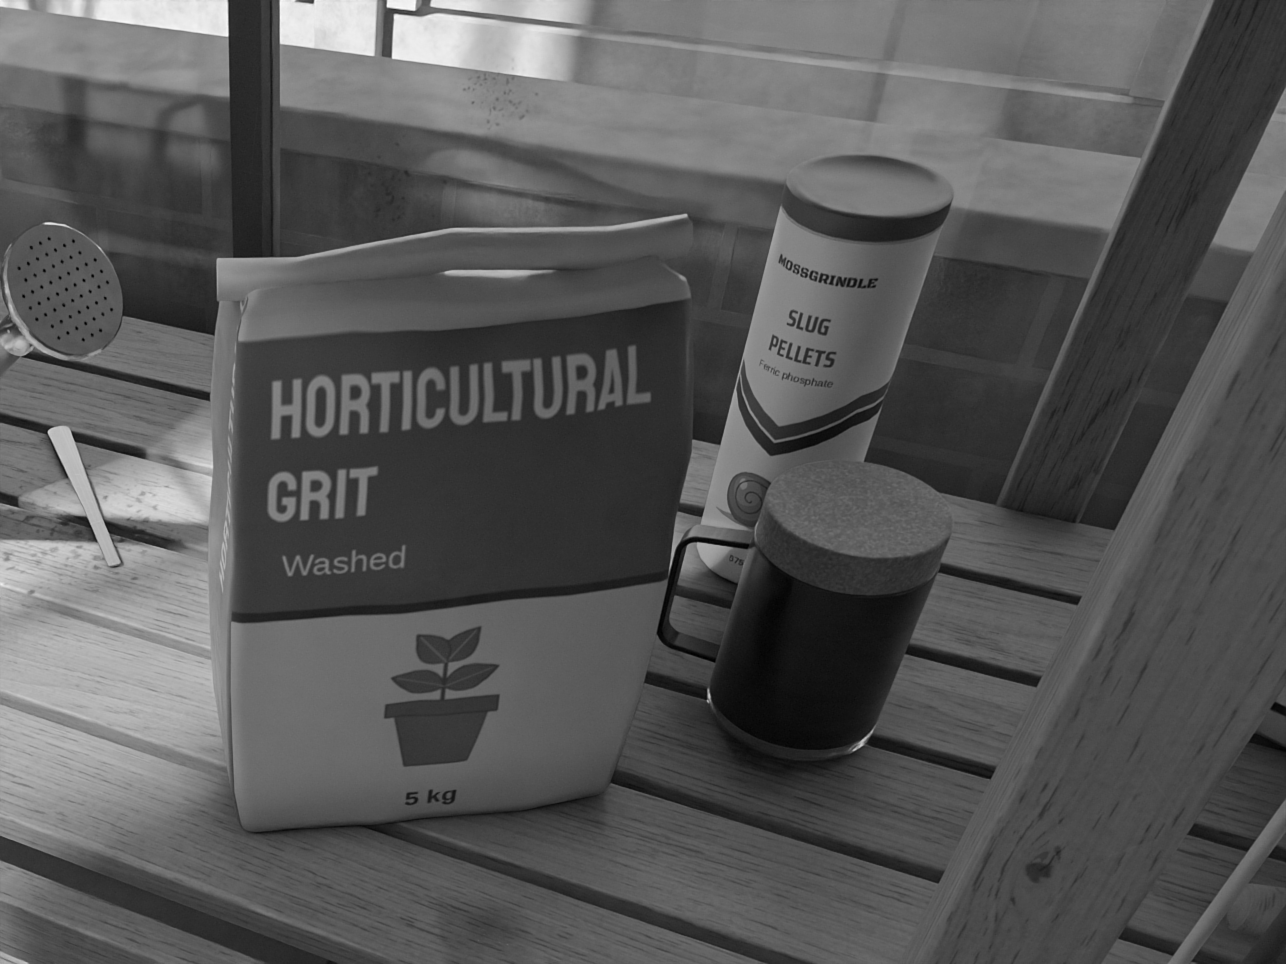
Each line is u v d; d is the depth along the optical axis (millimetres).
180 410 1016
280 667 652
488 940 682
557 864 712
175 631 850
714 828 723
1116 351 807
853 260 704
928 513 680
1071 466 858
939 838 710
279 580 616
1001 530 874
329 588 620
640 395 575
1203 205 743
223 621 666
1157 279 775
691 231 569
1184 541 343
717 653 776
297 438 573
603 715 692
